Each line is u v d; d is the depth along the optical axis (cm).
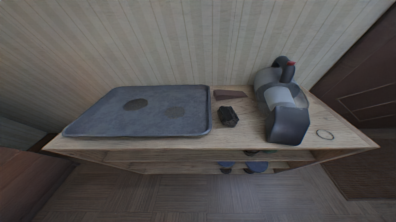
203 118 31.1
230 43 32.7
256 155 38.1
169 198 56.8
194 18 28.0
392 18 26.8
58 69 40.1
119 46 33.6
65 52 35.1
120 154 39.9
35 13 27.3
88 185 62.4
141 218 51.6
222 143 25.4
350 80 46.7
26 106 58.0
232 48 33.9
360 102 58.1
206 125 29.0
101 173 66.9
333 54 35.2
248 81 44.1
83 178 65.1
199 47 33.7
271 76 30.9
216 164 50.6
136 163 52.1
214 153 39.1
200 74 41.5
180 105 35.8
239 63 37.9
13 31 30.5
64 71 40.7
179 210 53.3
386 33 29.4
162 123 30.2
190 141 26.1
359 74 44.3
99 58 36.6
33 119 68.8
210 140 26.1
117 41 32.4
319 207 52.5
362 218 49.4
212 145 25.1
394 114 66.4
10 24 29.2
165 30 30.1
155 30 30.1
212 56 35.9
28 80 44.2
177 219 51.0
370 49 32.7
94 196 58.5
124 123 30.6
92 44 33.1
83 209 54.7
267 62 37.5
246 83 44.9
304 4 25.8
